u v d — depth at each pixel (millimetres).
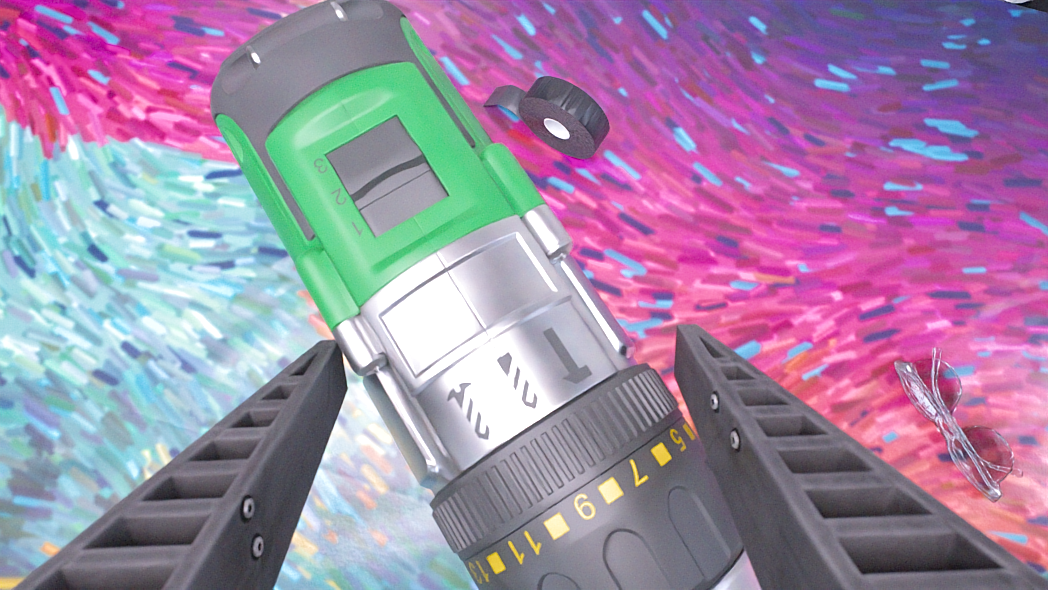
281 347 616
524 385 122
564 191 651
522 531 118
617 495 117
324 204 133
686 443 129
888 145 666
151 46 681
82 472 590
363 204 132
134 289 626
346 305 131
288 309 623
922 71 684
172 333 617
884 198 653
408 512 585
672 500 120
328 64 142
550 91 585
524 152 660
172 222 640
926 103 676
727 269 636
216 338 617
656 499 118
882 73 683
